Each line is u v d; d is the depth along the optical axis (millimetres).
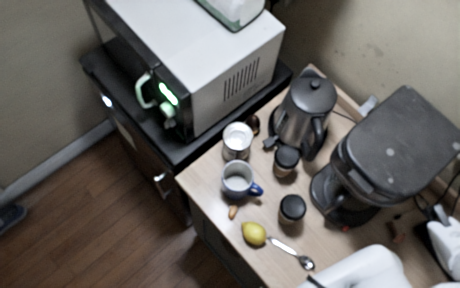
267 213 974
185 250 1757
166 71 853
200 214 1206
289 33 1166
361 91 1074
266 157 1038
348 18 943
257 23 925
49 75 1411
